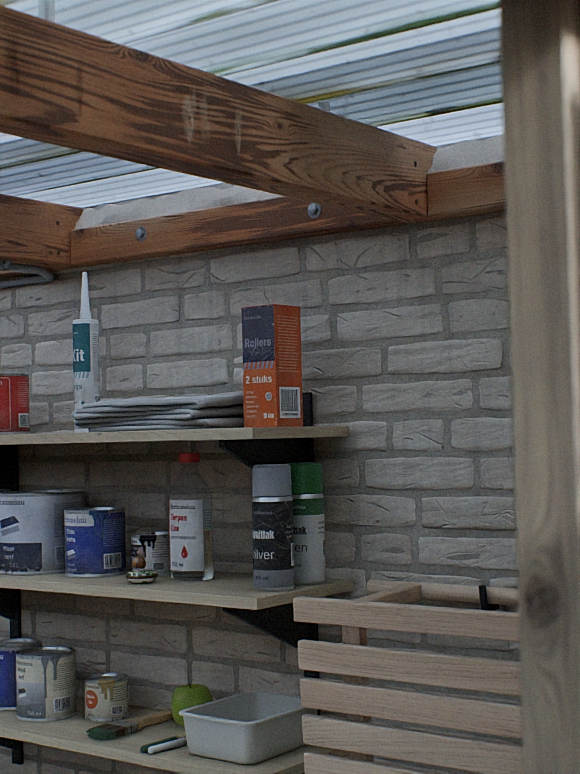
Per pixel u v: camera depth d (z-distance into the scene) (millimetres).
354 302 2094
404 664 1753
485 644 1930
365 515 2073
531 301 725
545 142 721
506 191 736
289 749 2006
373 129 1844
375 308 2069
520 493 728
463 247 1964
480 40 1508
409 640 2016
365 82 1635
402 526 2028
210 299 2293
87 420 2148
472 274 1955
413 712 1746
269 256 2206
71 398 2524
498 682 1662
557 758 711
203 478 2295
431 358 1996
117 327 2443
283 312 2017
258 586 1962
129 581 2097
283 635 2060
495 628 1655
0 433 2366
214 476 2279
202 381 2300
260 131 1629
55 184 2277
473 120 1913
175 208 2307
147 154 1475
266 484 1960
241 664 2237
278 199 2138
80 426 2168
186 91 1516
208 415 2022
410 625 1737
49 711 2275
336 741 1831
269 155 1642
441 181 1938
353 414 2093
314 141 1724
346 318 2102
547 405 718
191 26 1520
